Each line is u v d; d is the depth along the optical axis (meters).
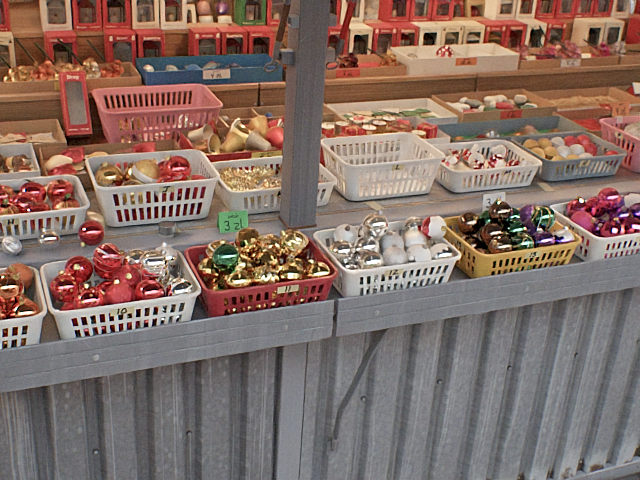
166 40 2.477
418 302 1.623
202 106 2.297
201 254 1.622
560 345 2.237
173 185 1.715
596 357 2.312
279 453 2.028
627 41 3.081
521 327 2.176
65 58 2.384
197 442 1.935
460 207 1.936
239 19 2.547
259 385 1.918
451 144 2.137
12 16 3.462
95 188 1.760
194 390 1.879
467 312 1.682
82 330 1.417
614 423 2.466
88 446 1.832
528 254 1.704
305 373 1.955
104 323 1.425
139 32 2.384
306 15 1.587
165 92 2.273
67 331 1.410
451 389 2.155
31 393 1.729
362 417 2.106
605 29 2.951
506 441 2.329
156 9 2.426
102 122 2.181
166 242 1.689
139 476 1.918
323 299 1.575
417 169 2.131
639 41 3.030
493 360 2.167
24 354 1.359
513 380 2.243
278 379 1.954
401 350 2.035
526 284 1.706
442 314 1.659
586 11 2.997
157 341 1.439
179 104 2.314
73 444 1.801
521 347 2.195
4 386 1.370
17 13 3.468
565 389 2.320
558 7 2.931
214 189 1.940
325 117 2.376
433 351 2.074
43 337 1.444
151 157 1.858
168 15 2.475
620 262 1.785
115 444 1.838
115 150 2.080
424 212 1.898
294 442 2.031
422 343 2.050
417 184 1.962
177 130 2.134
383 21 2.737
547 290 1.737
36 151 2.026
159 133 2.120
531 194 2.032
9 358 1.352
